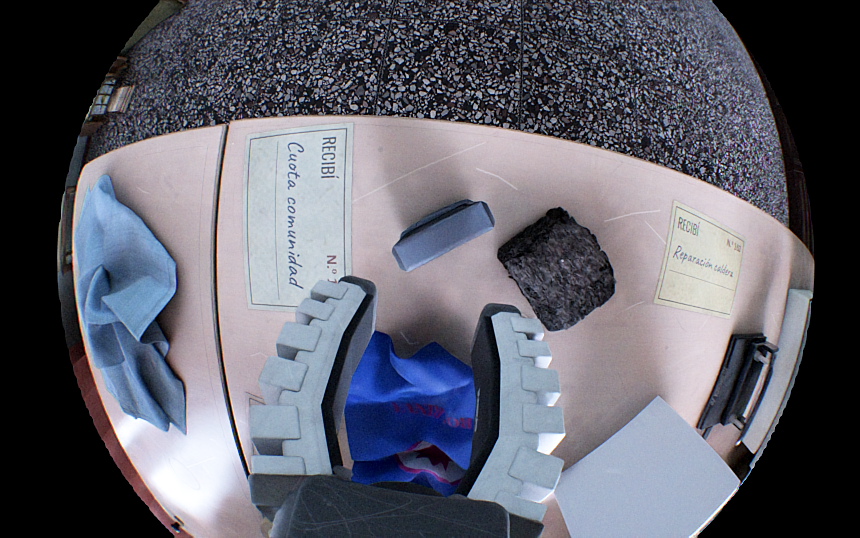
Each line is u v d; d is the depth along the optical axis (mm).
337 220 236
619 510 180
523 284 214
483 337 112
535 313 239
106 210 212
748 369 233
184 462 276
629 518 164
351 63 914
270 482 53
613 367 256
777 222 239
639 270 244
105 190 220
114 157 223
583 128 947
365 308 111
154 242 228
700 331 254
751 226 240
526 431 78
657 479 179
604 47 903
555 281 214
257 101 924
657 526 131
